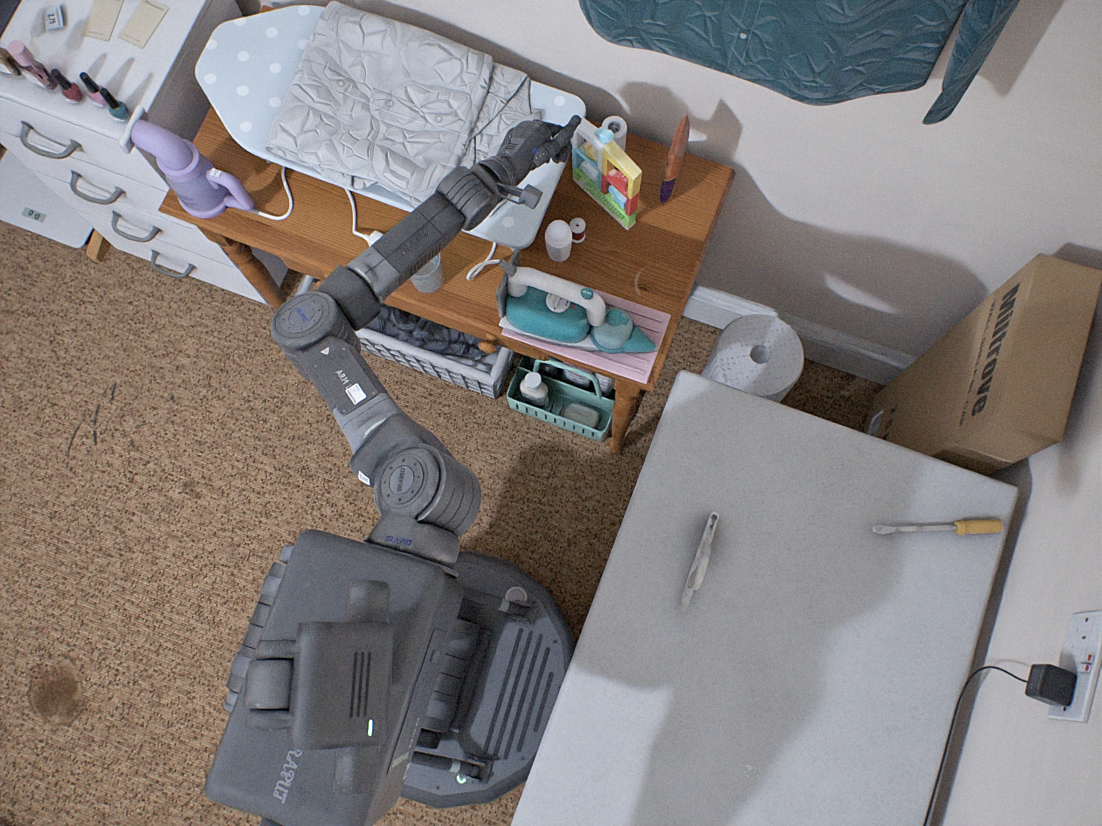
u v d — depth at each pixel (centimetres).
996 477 179.2
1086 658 122.9
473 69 162.4
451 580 108.8
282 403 239.8
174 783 218.6
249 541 231.5
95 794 218.3
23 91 168.2
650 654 153.0
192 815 217.0
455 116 161.3
